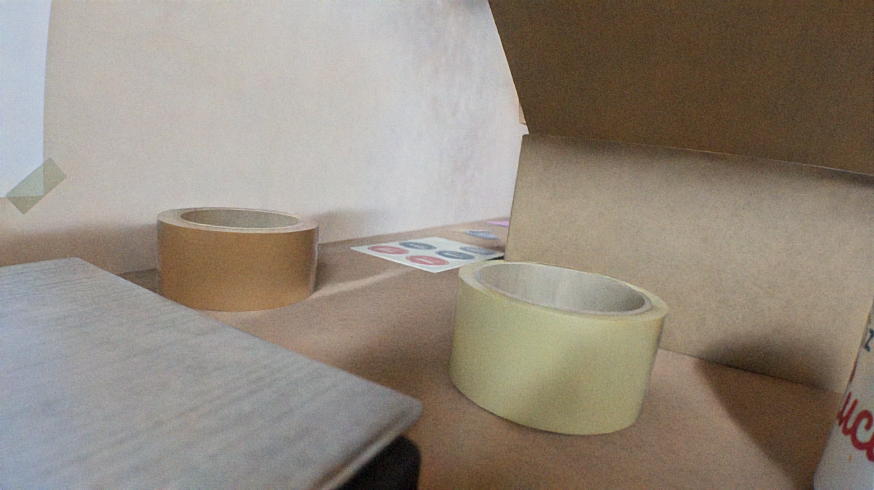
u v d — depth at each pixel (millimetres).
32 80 227
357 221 531
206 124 339
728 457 162
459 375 194
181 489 79
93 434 89
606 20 192
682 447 167
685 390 218
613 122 255
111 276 191
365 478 100
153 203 314
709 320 258
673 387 221
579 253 292
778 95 190
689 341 264
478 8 695
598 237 285
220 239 245
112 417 96
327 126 456
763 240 239
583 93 242
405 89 565
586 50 213
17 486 68
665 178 262
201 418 102
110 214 288
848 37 147
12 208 233
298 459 93
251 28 355
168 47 299
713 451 165
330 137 463
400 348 234
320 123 447
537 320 164
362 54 481
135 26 275
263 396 115
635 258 275
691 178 254
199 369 124
